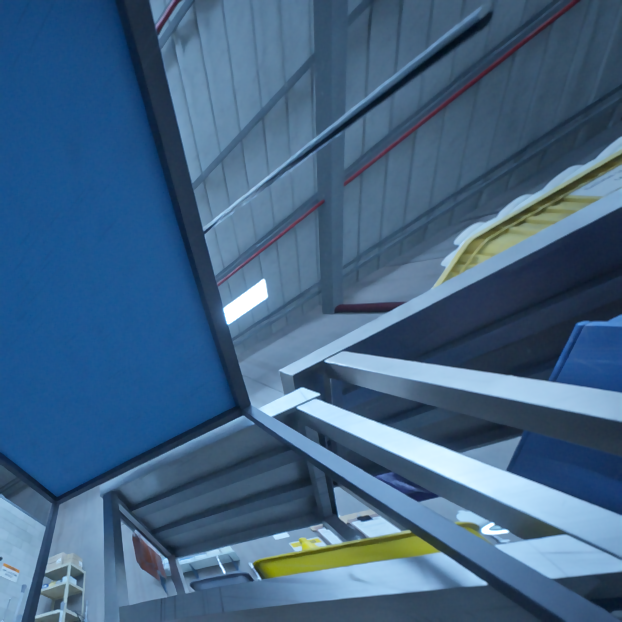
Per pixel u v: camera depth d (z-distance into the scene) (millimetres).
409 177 3854
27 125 412
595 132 3651
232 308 3575
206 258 483
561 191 647
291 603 405
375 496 380
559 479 591
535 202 652
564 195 634
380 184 3891
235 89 3361
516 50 2954
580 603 247
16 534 4499
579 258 634
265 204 3995
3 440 843
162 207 462
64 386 698
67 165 435
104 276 527
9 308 574
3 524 4362
